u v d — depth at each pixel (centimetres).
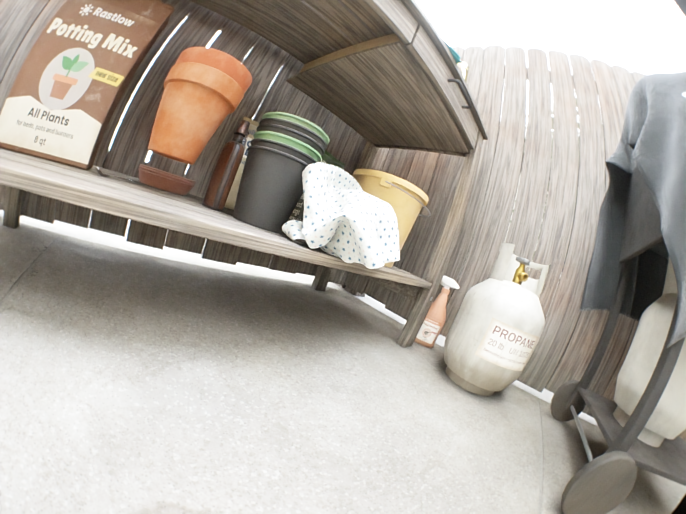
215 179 45.2
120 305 36.5
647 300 27.8
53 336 17.5
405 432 35.6
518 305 51.8
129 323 33.7
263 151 40.6
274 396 35.9
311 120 92.9
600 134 50.0
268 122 40.9
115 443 12.7
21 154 13.0
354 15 41.8
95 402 15.4
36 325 15.7
